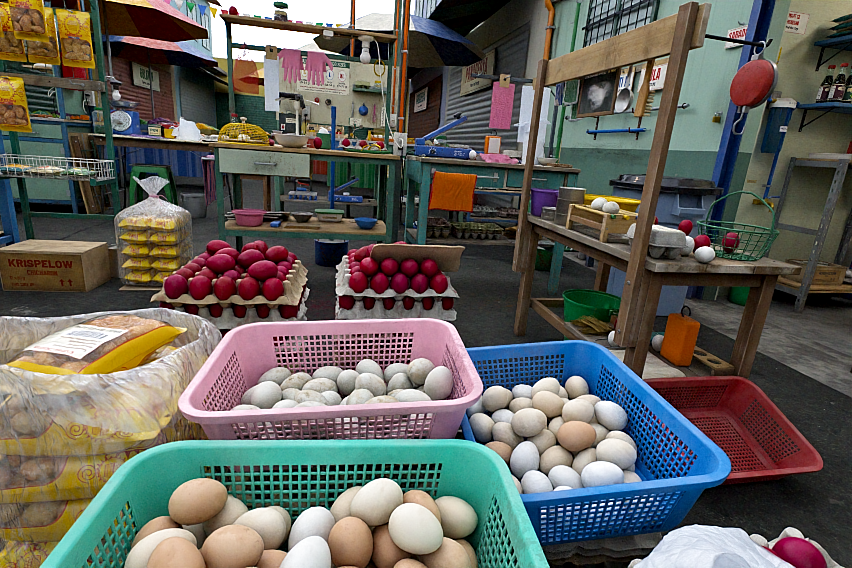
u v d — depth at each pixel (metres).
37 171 2.141
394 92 4.693
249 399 0.735
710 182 2.342
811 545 0.446
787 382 1.836
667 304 2.492
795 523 1.092
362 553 0.449
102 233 3.452
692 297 2.944
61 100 3.781
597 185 4.056
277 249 1.111
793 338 2.338
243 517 0.468
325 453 0.541
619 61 1.334
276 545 0.461
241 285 0.953
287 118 4.318
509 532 0.461
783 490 1.203
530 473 0.673
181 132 4.151
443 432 0.629
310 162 2.315
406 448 0.553
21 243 2.249
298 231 2.360
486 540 0.505
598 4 4.068
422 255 1.121
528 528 0.443
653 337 1.612
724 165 2.721
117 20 6.328
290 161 2.243
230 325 0.977
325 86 4.567
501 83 2.734
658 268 1.177
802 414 1.597
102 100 2.285
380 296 1.072
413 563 0.438
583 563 0.667
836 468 1.312
